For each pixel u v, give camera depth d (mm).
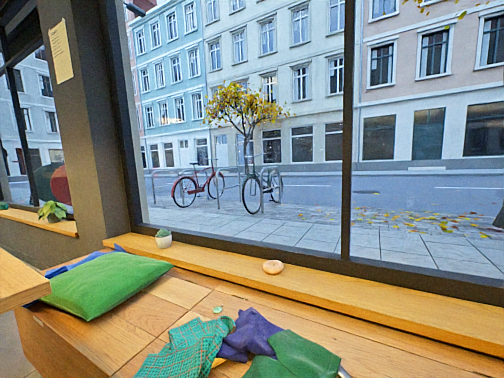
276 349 540
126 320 702
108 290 731
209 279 924
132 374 518
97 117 1273
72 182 1455
